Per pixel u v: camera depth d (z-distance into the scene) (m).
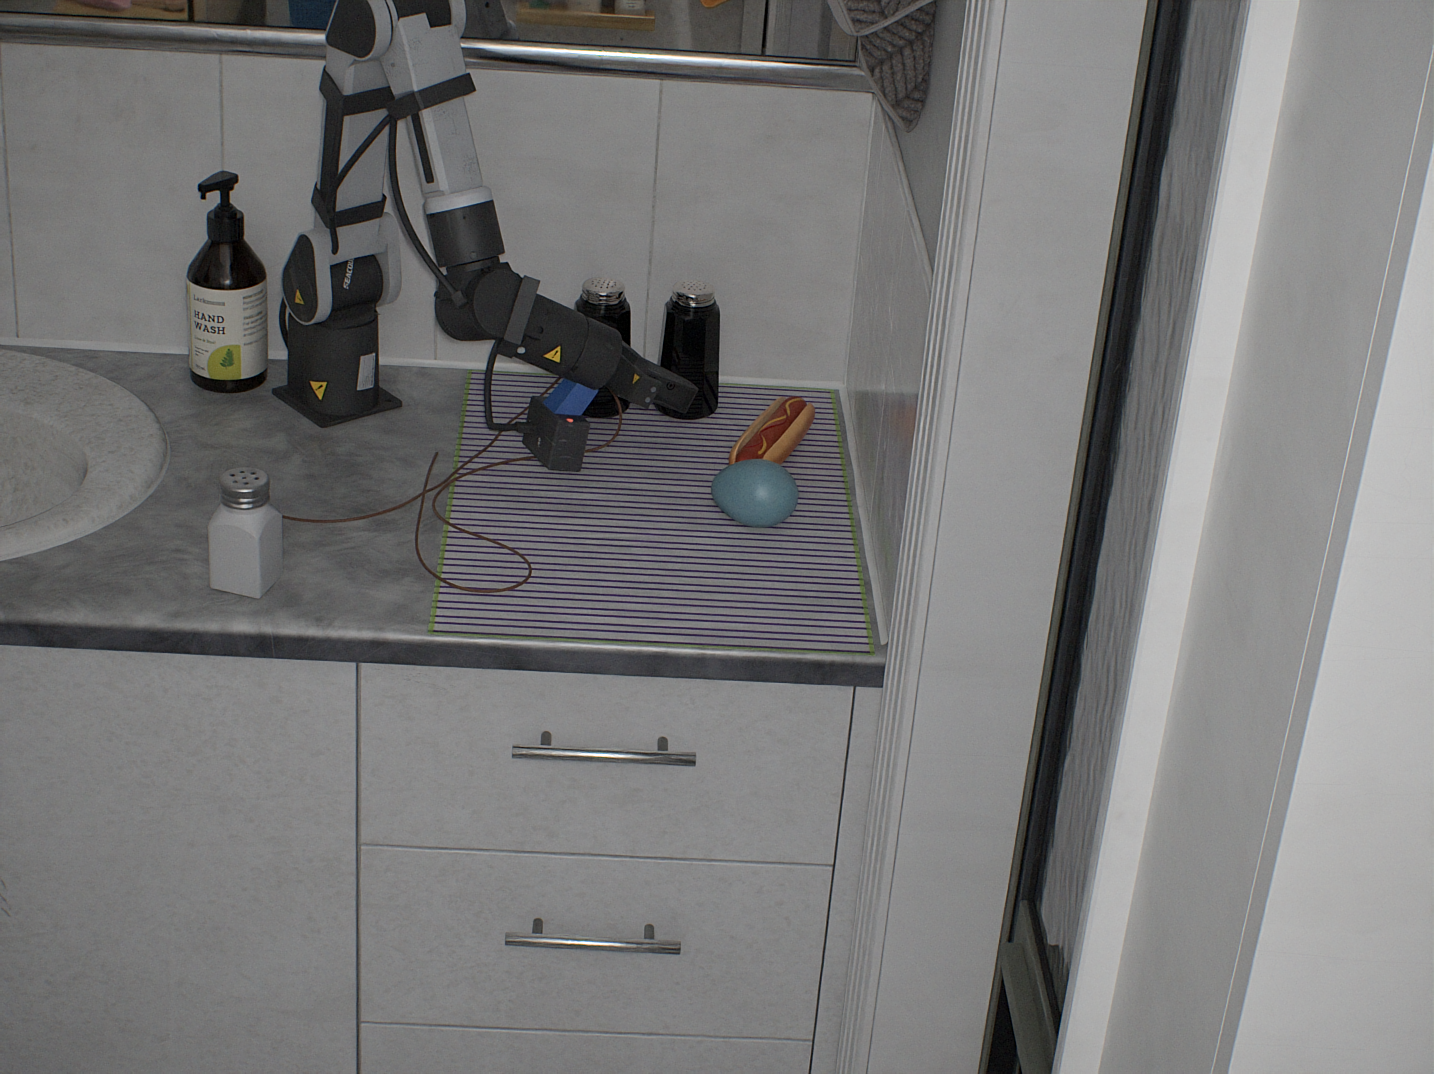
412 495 2.145
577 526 2.115
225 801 2.048
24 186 2.284
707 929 2.125
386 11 2.006
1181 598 1.049
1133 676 1.069
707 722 2.023
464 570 2.034
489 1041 2.179
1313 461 0.879
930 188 1.928
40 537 2.013
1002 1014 2.007
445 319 2.076
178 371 2.329
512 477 2.186
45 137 2.261
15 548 2.001
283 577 2.004
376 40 2.008
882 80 1.954
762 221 2.321
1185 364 1.002
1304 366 0.896
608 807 2.061
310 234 2.171
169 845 2.068
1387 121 0.814
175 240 2.314
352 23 2.025
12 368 2.273
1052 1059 1.766
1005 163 1.659
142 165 2.277
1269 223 0.952
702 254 2.335
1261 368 0.954
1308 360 0.892
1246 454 0.969
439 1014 2.163
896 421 1.995
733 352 2.385
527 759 2.036
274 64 2.234
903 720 1.878
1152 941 1.081
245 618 1.945
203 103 2.250
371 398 2.272
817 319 2.370
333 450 2.209
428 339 2.370
